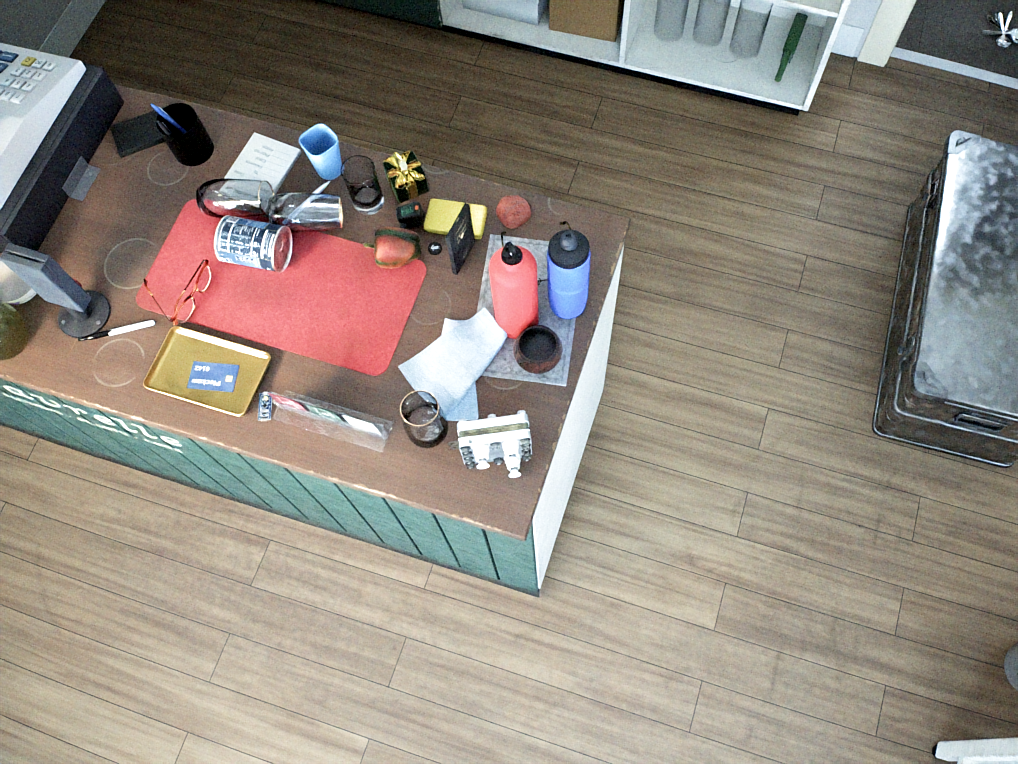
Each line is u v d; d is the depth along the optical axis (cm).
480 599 243.7
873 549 246.0
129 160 186.7
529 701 234.2
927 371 226.5
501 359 168.2
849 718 230.7
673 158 292.7
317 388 167.4
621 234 177.6
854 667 235.2
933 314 232.4
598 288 173.5
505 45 310.3
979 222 241.7
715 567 245.2
